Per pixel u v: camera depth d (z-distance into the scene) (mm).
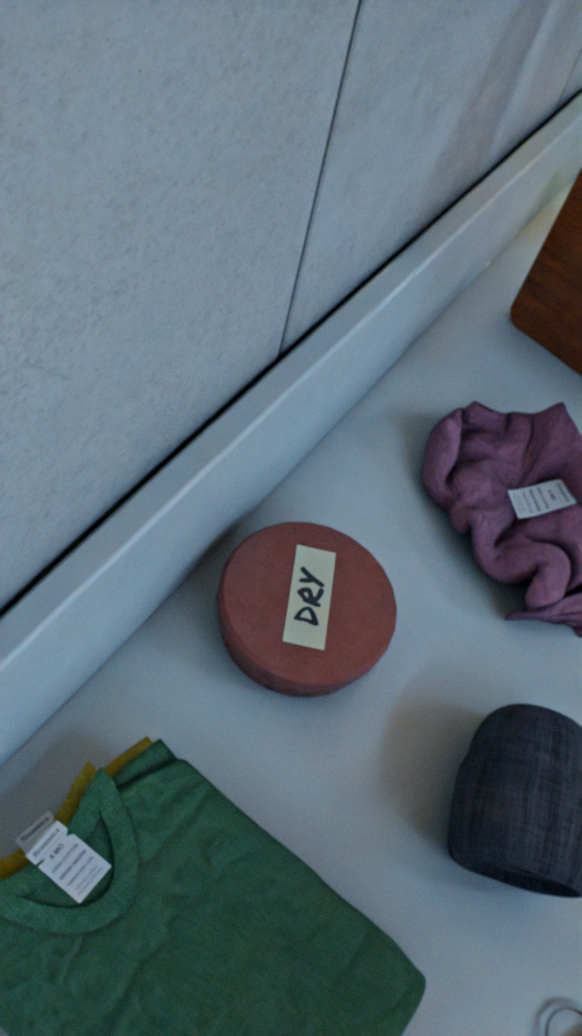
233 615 404
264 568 417
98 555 341
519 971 347
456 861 361
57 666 366
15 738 383
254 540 426
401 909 362
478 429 482
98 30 172
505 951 351
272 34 224
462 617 441
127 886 334
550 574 413
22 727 381
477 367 541
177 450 379
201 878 335
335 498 480
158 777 356
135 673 422
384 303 428
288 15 224
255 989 312
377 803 388
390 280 436
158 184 231
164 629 435
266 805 388
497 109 443
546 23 416
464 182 482
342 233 372
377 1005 302
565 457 449
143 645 430
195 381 346
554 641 434
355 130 311
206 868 337
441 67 338
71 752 400
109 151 204
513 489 469
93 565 338
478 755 360
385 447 502
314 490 483
